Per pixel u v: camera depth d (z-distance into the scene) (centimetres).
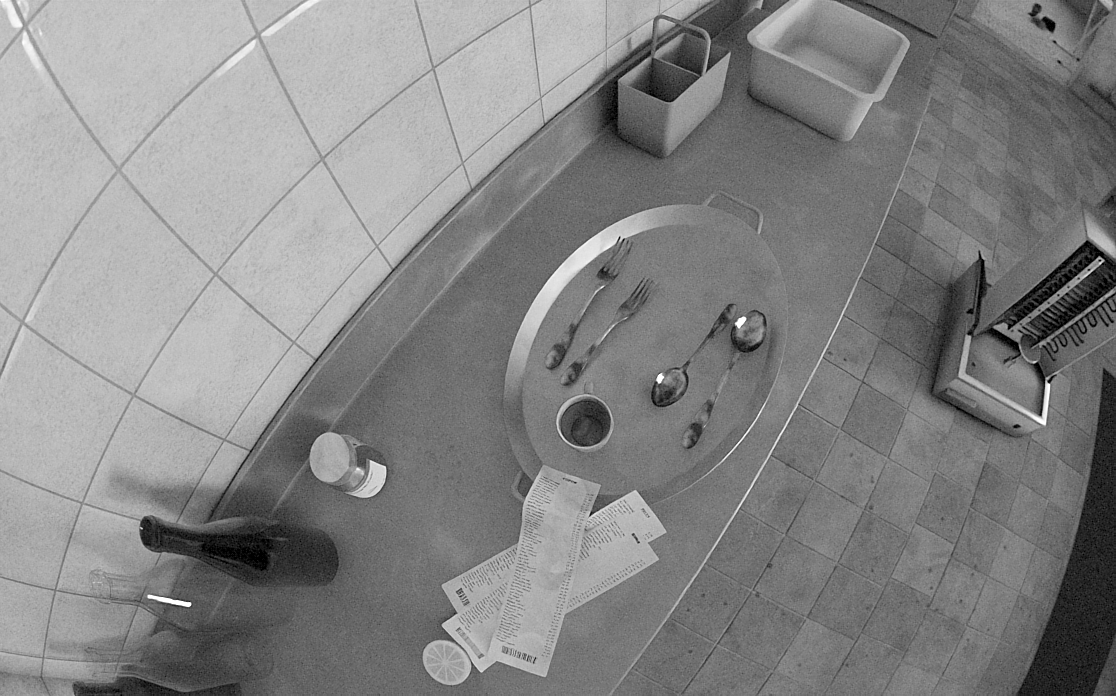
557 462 55.7
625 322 64.7
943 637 118.8
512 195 68.3
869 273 181.4
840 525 137.5
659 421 59.0
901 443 150.8
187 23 17.4
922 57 102.3
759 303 67.4
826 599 126.4
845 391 158.5
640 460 56.6
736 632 121.1
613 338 63.5
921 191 205.9
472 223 63.3
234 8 20.4
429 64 42.5
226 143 26.3
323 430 52.9
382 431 55.2
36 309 12.5
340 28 30.6
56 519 14.3
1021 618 119.7
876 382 160.6
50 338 14.3
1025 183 221.4
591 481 55.0
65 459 16.3
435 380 59.1
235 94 24.9
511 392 57.9
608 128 81.4
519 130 63.2
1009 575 128.1
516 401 58.0
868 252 73.4
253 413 41.3
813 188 78.5
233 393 37.4
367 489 48.2
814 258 71.9
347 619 43.2
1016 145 237.5
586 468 55.7
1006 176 221.3
